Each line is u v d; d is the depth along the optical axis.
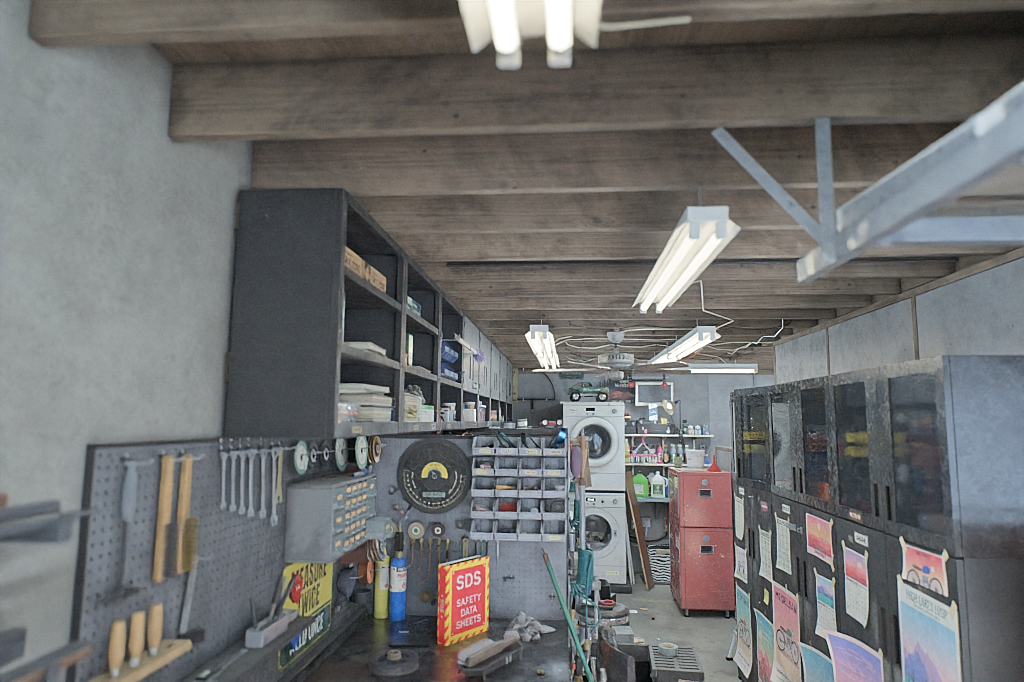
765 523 3.936
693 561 6.149
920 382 2.930
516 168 1.892
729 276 3.016
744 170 1.836
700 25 1.397
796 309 4.169
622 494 7.117
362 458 2.618
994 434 2.038
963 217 1.313
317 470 2.430
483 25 0.878
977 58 1.412
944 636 2.064
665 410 7.796
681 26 1.402
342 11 1.102
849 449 2.920
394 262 2.519
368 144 1.939
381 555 2.640
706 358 6.974
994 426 2.041
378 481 3.070
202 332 1.700
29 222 1.154
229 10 1.120
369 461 2.738
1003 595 1.980
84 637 1.262
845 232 1.342
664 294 2.760
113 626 1.288
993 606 1.979
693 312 4.220
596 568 7.049
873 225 1.219
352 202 1.901
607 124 1.468
